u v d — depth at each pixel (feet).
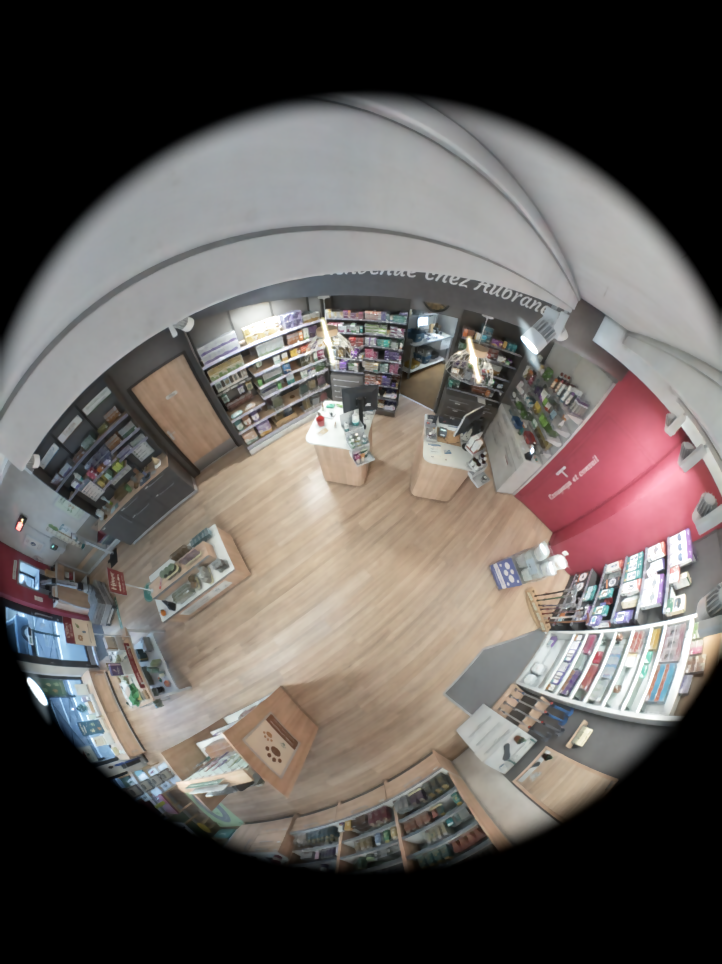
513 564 6.733
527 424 8.848
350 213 0.208
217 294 0.221
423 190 0.192
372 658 6.503
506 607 7.302
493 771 2.049
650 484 3.233
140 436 6.271
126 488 6.455
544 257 0.619
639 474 3.944
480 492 10.396
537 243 0.488
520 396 8.494
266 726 3.219
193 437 9.356
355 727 4.827
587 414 5.066
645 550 3.529
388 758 3.911
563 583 7.520
